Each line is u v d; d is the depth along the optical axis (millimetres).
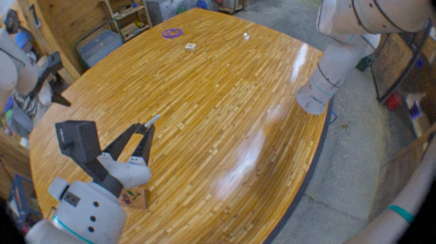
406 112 1080
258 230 271
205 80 633
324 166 1040
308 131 454
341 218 628
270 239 246
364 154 983
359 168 904
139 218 294
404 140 789
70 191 90
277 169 386
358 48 247
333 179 931
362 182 786
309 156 396
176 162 419
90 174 132
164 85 626
